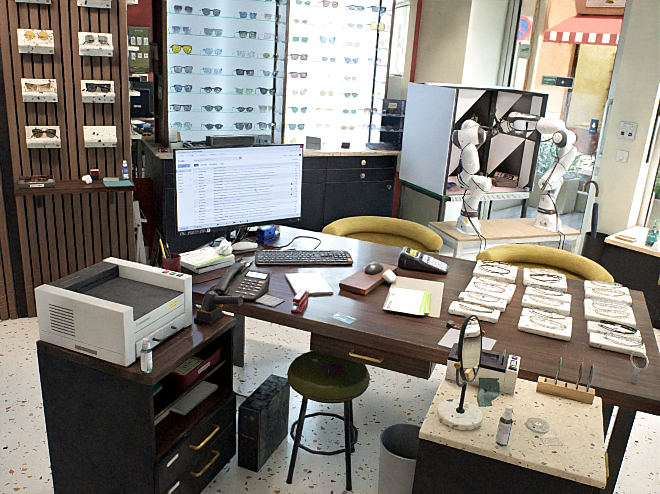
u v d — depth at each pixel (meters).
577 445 1.528
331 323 2.102
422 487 1.598
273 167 2.724
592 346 2.052
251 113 4.632
